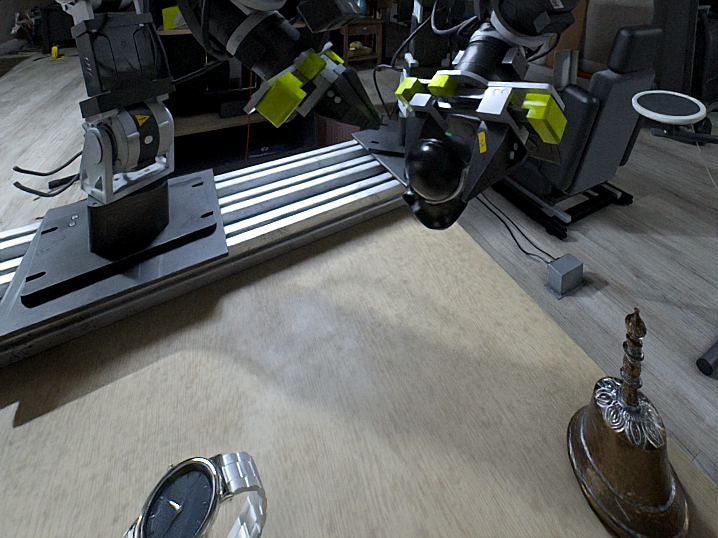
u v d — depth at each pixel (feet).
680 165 6.849
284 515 0.809
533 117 0.853
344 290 1.381
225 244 1.406
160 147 1.417
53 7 14.361
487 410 1.011
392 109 9.331
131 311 1.258
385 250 1.583
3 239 1.441
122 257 1.297
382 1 13.901
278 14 1.086
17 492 0.835
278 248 1.531
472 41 1.162
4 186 5.769
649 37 4.551
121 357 1.128
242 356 1.138
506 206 5.534
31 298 1.150
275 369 1.103
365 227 1.722
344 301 1.335
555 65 11.084
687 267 4.441
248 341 1.184
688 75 8.204
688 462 0.911
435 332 1.227
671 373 3.249
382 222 1.759
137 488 0.846
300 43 1.046
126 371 1.089
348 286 1.399
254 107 0.829
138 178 1.427
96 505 0.818
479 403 1.027
